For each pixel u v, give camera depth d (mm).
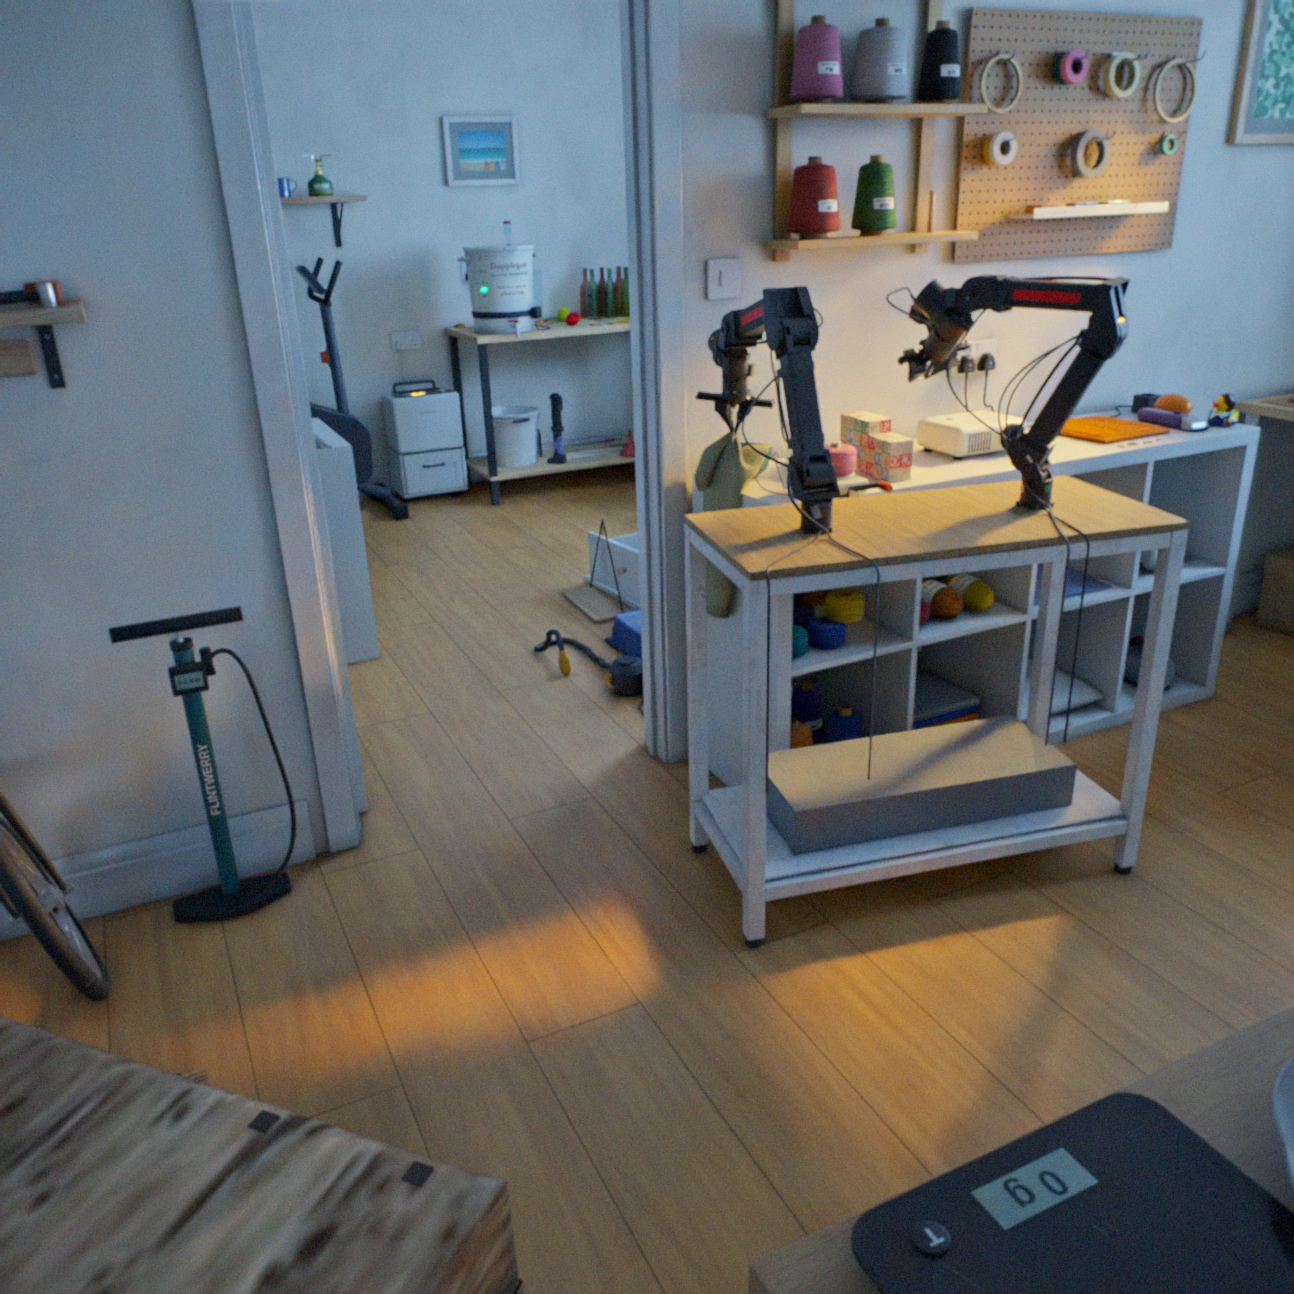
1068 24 2679
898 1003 2021
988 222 2765
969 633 2666
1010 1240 523
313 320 5269
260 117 2126
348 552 3481
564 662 3424
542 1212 1629
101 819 2308
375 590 4272
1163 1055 1881
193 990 2117
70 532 2105
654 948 2191
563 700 3284
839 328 2703
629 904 2329
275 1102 1845
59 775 2242
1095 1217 533
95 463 2085
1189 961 2104
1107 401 3174
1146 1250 515
